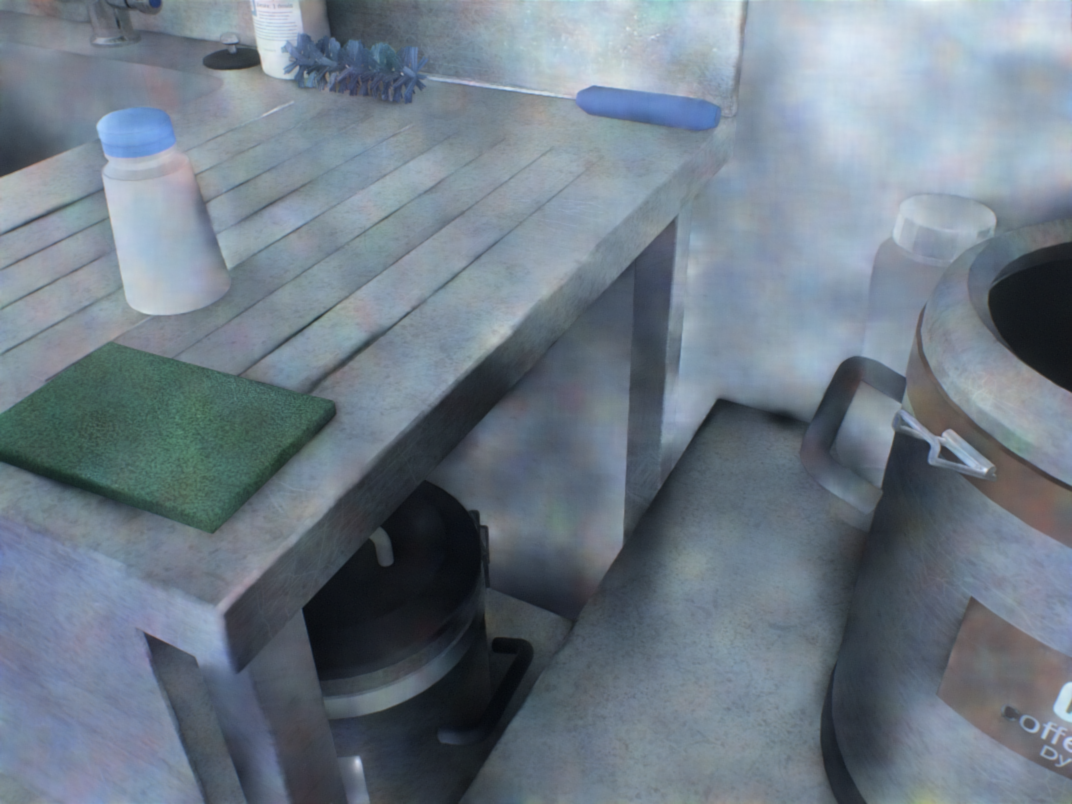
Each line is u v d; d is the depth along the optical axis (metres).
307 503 0.423
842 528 0.833
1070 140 0.730
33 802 1.070
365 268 0.602
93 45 1.042
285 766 0.493
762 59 0.809
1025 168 0.756
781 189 0.861
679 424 1.062
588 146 0.771
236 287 0.588
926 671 0.497
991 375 0.414
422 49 0.925
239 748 0.500
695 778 0.639
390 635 0.790
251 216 0.673
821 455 0.514
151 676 0.449
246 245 0.636
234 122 0.830
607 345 1.052
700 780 0.638
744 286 0.932
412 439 0.472
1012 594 0.430
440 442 0.499
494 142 0.778
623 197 0.687
